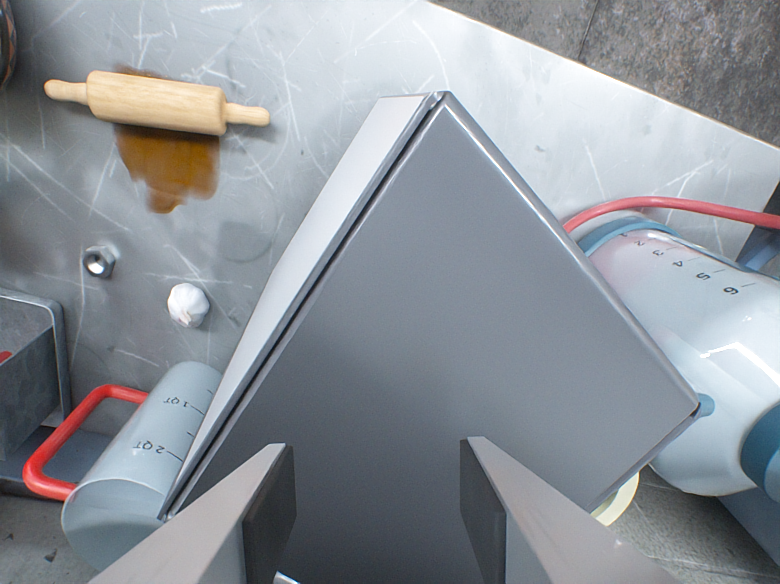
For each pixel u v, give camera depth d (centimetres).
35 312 54.1
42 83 44.1
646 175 51.7
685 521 92.6
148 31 42.8
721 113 133.3
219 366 59.3
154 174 48.3
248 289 54.9
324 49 44.4
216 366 59.3
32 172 47.5
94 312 54.9
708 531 92.0
